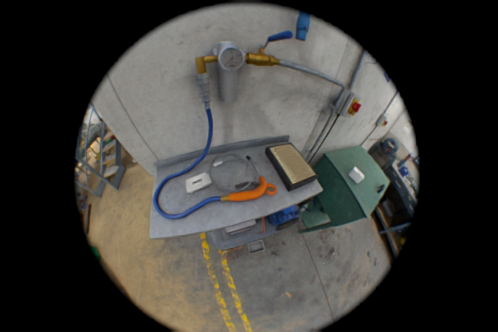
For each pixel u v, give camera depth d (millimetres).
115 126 168
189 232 244
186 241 1033
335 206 598
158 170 358
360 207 403
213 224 264
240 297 703
